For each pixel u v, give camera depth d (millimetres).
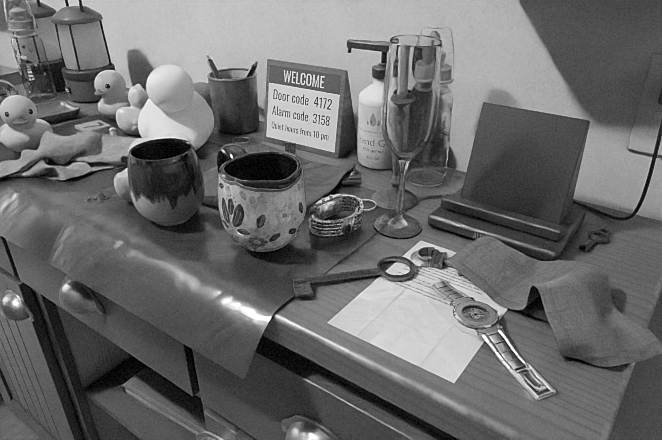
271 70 858
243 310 518
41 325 995
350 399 498
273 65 853
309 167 794
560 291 463
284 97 857
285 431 575
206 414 687
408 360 451
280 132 879
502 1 681
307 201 690
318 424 532
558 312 453
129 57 1196
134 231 639
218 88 891
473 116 766
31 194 731
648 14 595
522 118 614
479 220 622
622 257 583
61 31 1053
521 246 579
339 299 525
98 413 1142
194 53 1063
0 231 729
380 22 794
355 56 844
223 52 1014
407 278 549
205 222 661
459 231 618
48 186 747
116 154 836
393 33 789
